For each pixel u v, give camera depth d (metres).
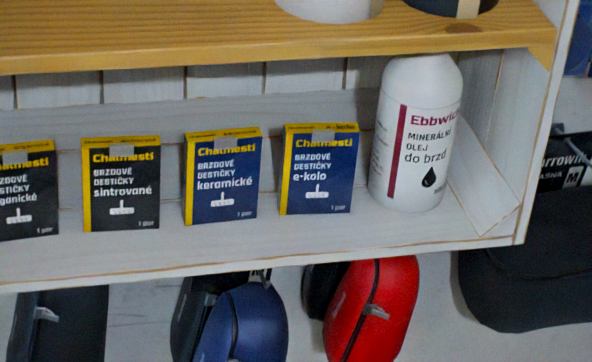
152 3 0.974
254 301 1.210
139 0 0.976
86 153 1.017
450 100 1.062
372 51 0.961
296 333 1.503
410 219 1.116
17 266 1.020
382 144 1.098
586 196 1.406
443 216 1.124
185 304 1.347
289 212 1.106
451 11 0.990
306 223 1.099
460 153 1.179
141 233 1.069
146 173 1.040
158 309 1.427
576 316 1.408
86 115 1.218
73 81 1.213
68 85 1.214
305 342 1.515
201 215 1.080
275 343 1.206
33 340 1.254
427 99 1.053
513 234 1.111
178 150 1.180
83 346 1.275
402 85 1.056
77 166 1.145
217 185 1.066
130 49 0.910
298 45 0.941
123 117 1.221
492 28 0.983
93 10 0.956
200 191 1.065
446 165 1.112
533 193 1.085
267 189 1.138
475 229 1.110
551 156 1.410
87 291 1.232
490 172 1.138
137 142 1.026
